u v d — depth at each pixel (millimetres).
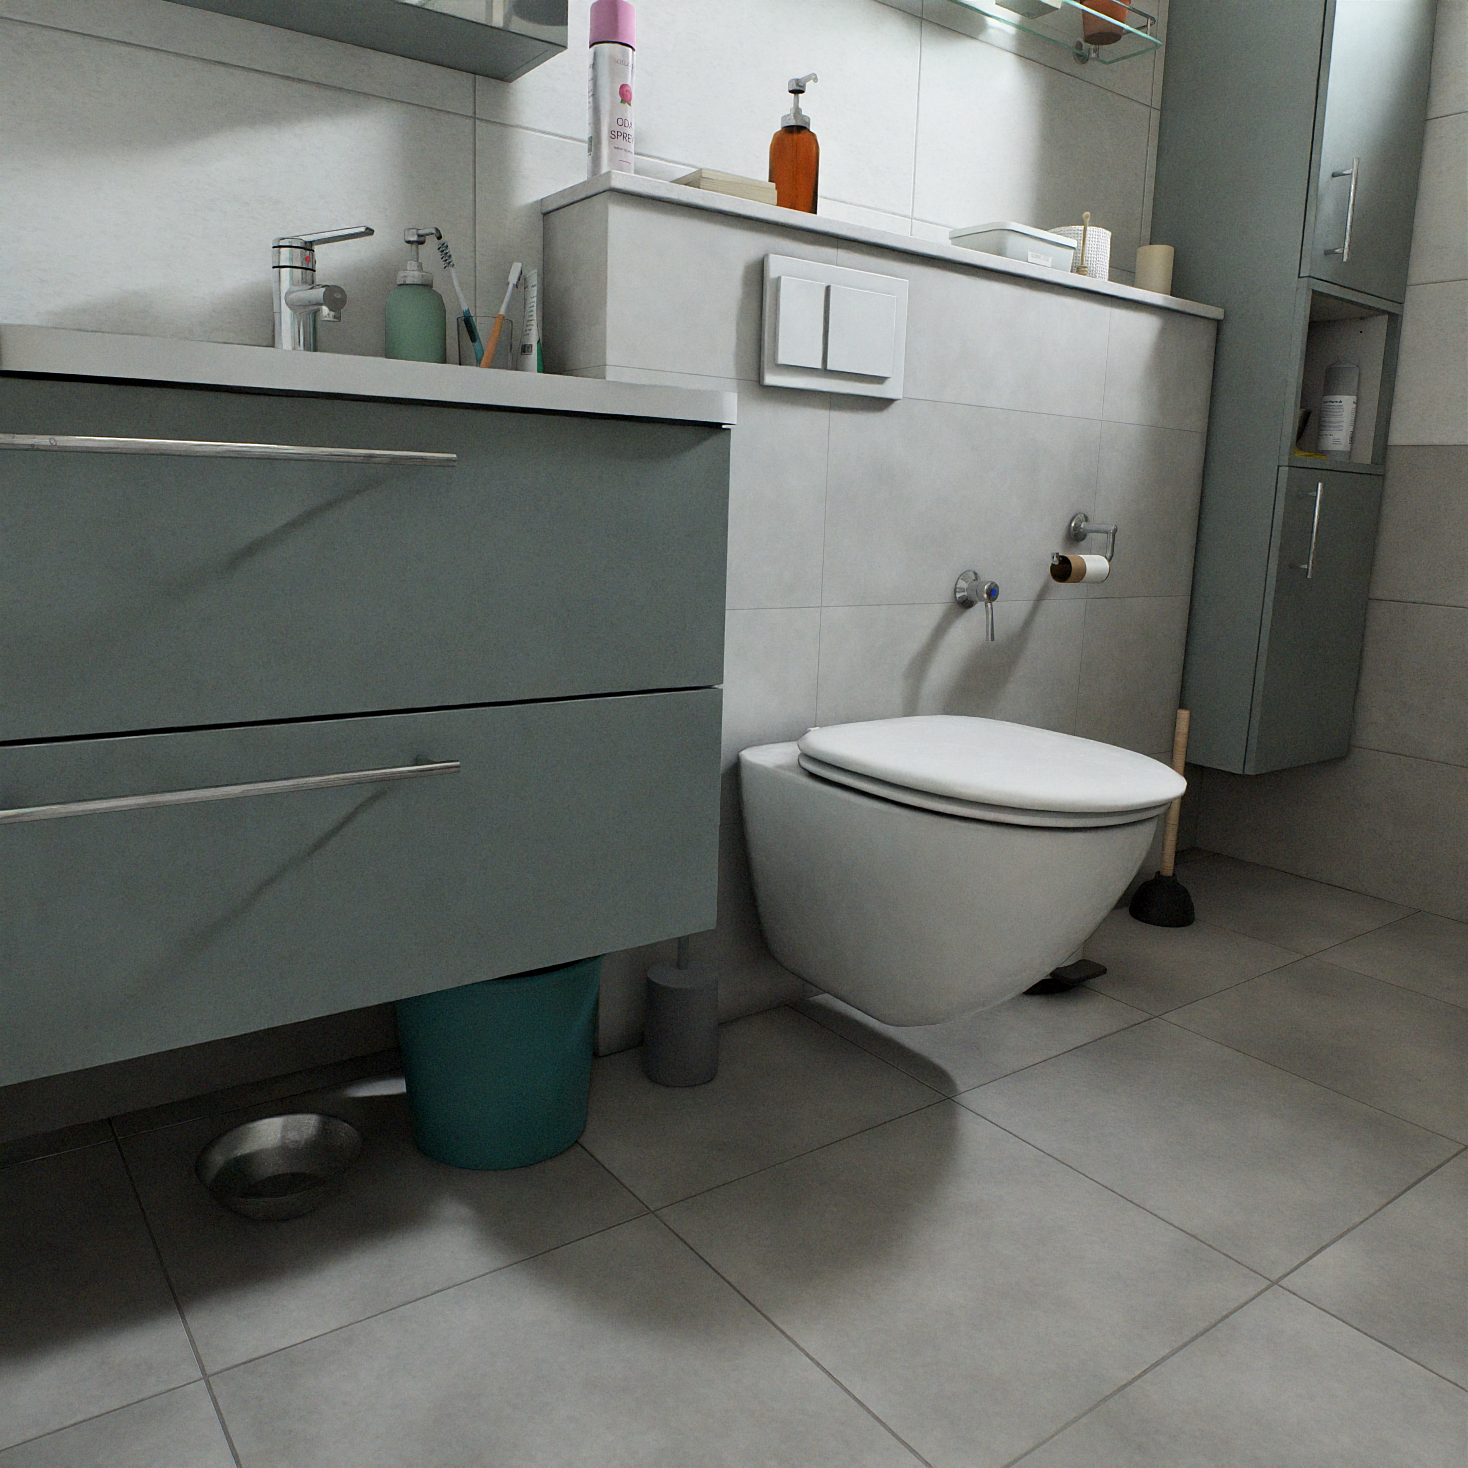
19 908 875
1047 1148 1386
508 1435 929
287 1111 1409
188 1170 1277
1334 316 2236
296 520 946
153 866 927
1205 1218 1253
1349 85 1947
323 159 1327
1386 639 2290
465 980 1112
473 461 1025
